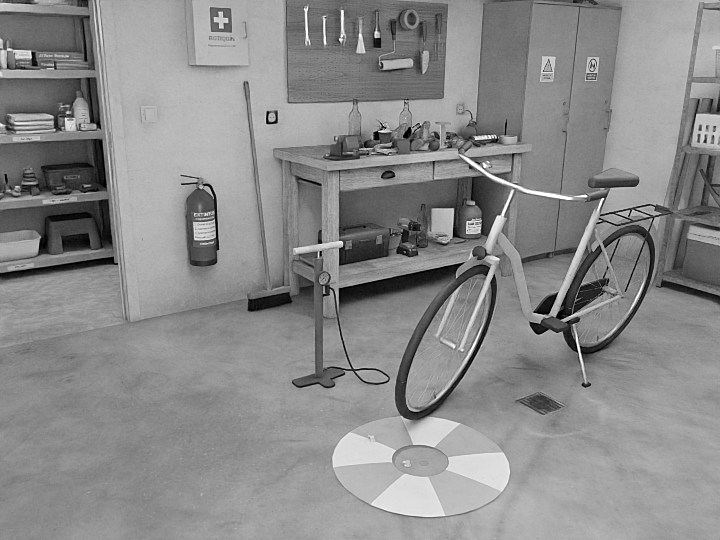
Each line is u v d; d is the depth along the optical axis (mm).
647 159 4846
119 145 3494
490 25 4614
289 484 2364
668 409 2906
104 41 3329
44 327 3685
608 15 4734
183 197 3771
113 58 3372
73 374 3151
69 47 4673
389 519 2192
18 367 3214
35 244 4528
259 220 4079
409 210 4731
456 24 4552
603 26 4733
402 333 3668
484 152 4163
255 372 3195
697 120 4137
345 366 3269
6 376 3123
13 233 4686
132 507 2234
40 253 4650
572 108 4766
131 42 3410
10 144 4618
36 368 3206
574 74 4689
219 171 3854
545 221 4910
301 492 2322
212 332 3648
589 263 3091
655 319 3914
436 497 2289
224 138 3820
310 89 4026
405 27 4249
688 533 2146
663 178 4768
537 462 2512
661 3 4578
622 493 2339
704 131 4112
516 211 4532
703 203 4555
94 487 2334
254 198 4023
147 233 3706
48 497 2278
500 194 4788
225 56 3589
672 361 3370
